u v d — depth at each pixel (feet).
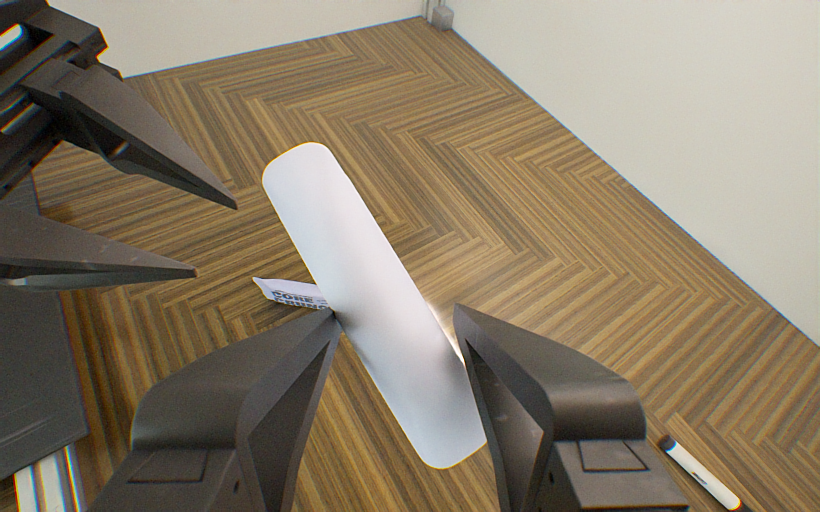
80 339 1.308
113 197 1.633
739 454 1.383
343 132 2.038
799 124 1.414
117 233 1.543
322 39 2.493
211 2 2.006
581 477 0.205
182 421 0.212
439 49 2.610
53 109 0.515
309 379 0.371
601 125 2.105
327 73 2.301
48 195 1.598
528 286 1.659
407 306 0.409
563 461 0.213
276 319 1.434
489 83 2.465
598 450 0.221
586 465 0.211
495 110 2.316
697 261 1.863
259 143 1.915
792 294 1.679
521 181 2.009
